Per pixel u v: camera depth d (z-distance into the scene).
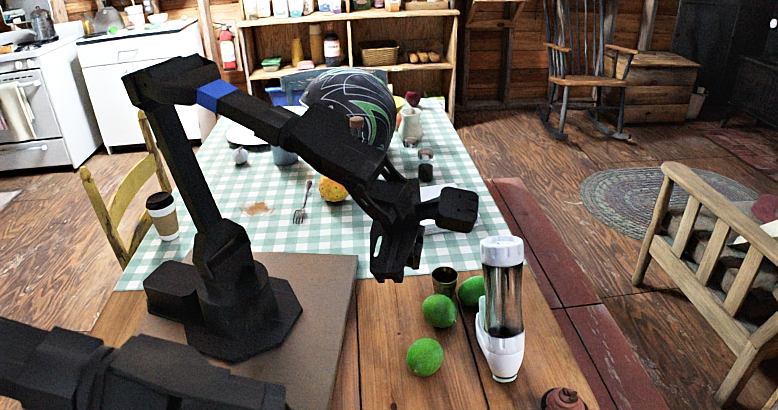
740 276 1.289
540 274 1.338
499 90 3.895
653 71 3.259
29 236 2.386
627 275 1.970
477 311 0.810
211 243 0.688
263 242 1.012
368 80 1.234
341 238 1.017
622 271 1.996
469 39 3.523
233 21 3.300
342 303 0.817
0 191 2.883
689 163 2.908
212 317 0.719
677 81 3.311
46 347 0.239
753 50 3.652
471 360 0.716
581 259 2.088
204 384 0.253
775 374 1.434
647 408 0.921
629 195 2.565
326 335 0.752
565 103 3.063
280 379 0.674
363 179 0.498
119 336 0.769
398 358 0.726
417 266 0.656
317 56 3.358
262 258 0.937
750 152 3.032
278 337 0.737
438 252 0.962
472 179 1.232
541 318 0.786
